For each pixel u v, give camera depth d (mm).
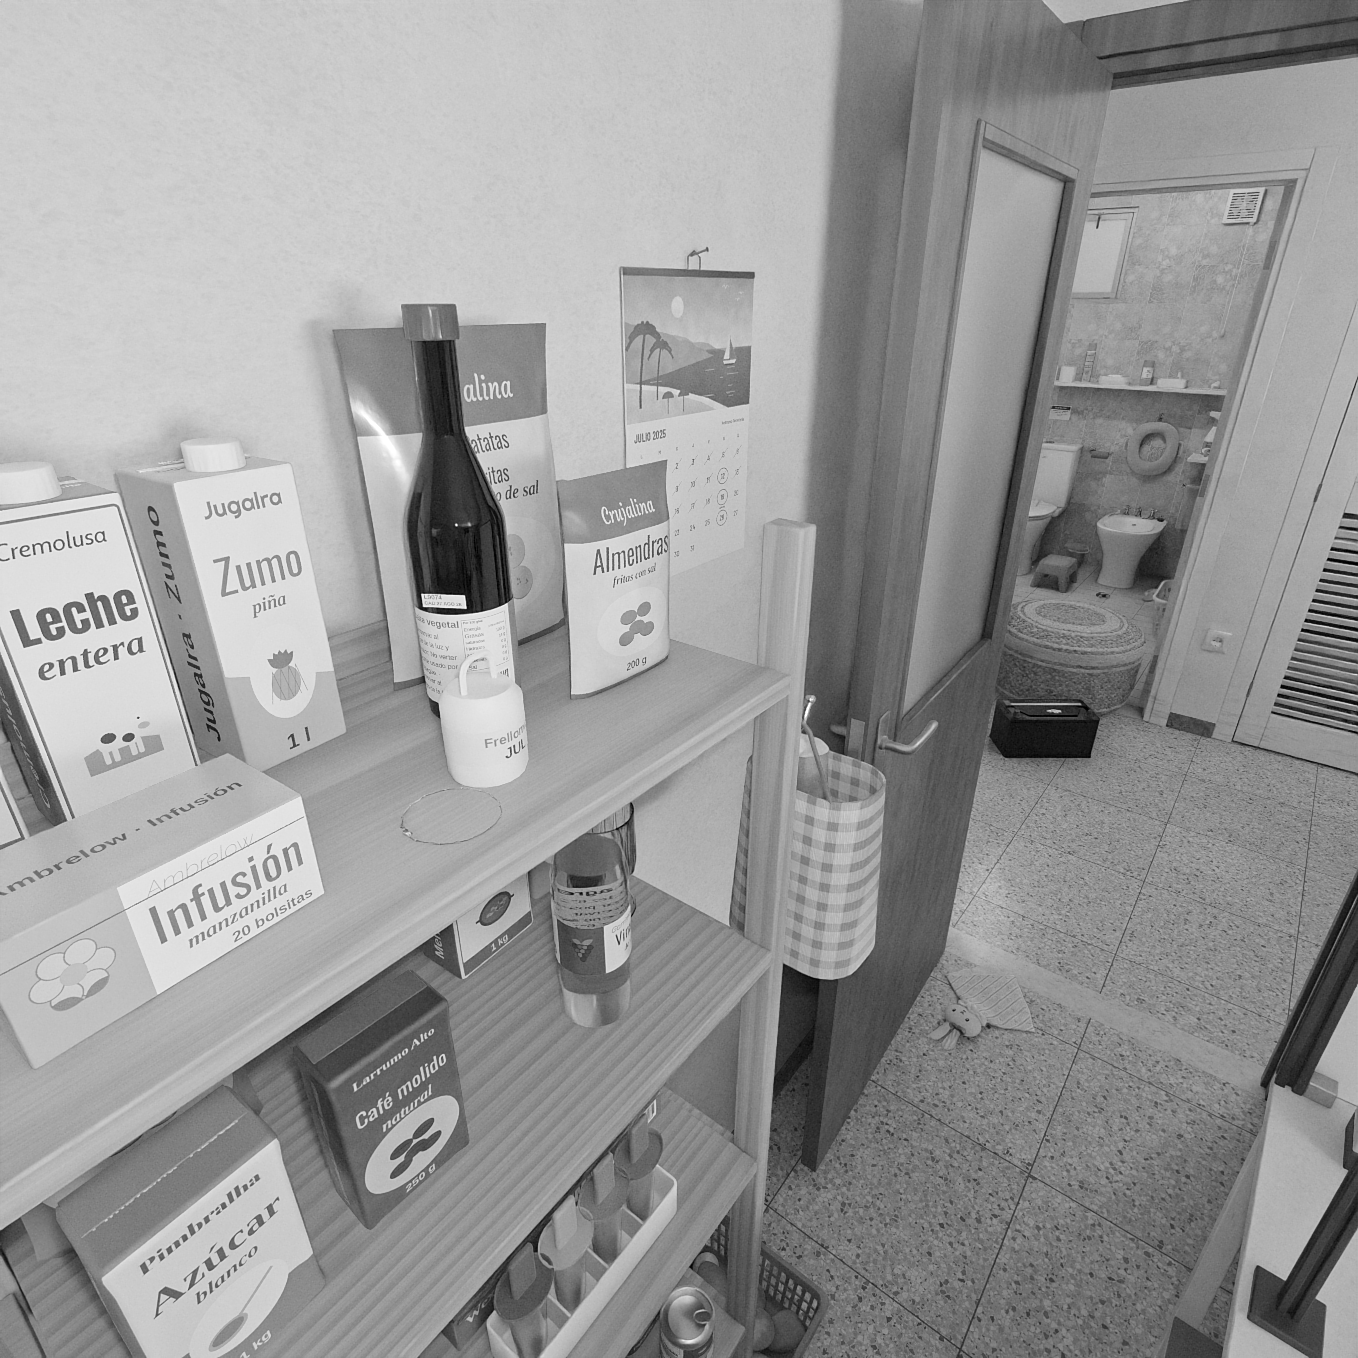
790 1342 1392
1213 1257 1186
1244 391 2914
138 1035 335
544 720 584
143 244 491
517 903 787
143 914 339
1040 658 3470
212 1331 451
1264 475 2964
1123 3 1363
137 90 469
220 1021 342
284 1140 609
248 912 380
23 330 457
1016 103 1063
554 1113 629
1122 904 2451
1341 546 2910
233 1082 588
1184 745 3319
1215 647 3244
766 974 803
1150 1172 1701
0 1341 318
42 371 469
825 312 1128
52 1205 511
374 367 541
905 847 1605
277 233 548
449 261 654
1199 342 4769
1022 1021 2050
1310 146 2600
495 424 608
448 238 648
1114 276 4941
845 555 1391
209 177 508
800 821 758
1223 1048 1981
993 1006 2087
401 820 473
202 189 507
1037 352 1489
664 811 1147
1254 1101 1851
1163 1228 1599
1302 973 2201
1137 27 1352
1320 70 2529
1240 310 4603
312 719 540
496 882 438
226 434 557
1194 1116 1817
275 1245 473
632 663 633
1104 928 2358
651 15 749
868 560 1131
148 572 491
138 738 450
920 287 966
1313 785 3047
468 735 486
